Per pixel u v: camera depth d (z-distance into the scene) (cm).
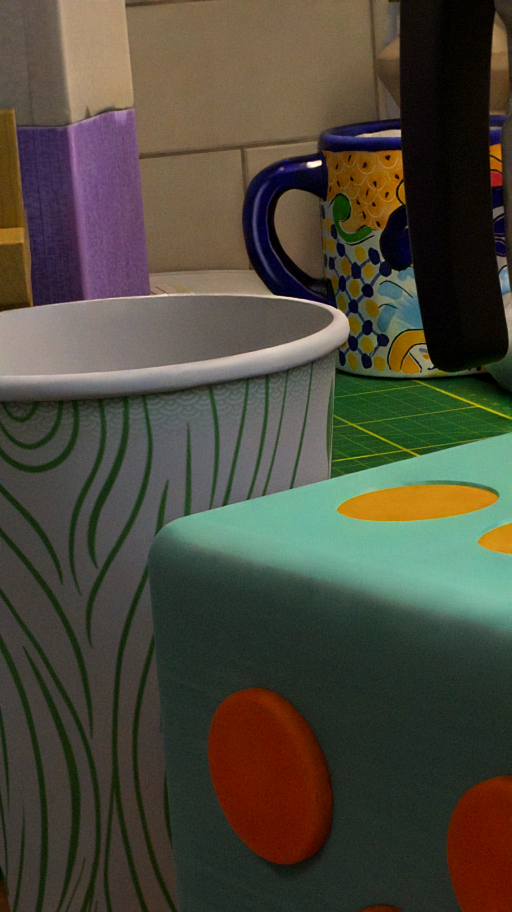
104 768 35.8
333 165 86.0
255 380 34.5
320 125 112.5
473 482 29.1
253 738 26.7
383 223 84.7
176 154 110.5
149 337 40.9
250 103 111.1
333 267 87.3
